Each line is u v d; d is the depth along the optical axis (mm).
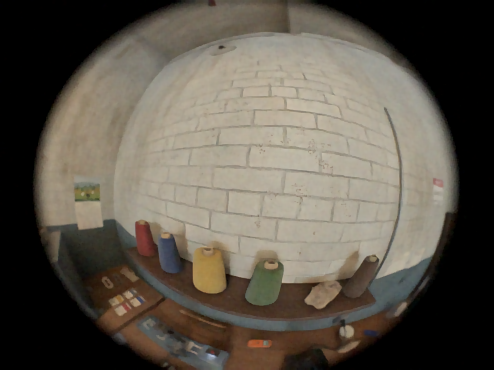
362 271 189
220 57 474
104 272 361
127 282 460
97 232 468
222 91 444
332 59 284
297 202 369
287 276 363
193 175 457
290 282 358
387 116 236
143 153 561
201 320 388
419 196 171
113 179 713
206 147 447
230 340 244
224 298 265
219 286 287
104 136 500
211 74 472
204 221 442
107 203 643
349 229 318
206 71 485
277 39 367
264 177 395
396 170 247
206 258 287
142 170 555
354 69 248
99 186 548
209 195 438
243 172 411
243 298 274
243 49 434
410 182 207
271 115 391
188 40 433
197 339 203
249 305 239
